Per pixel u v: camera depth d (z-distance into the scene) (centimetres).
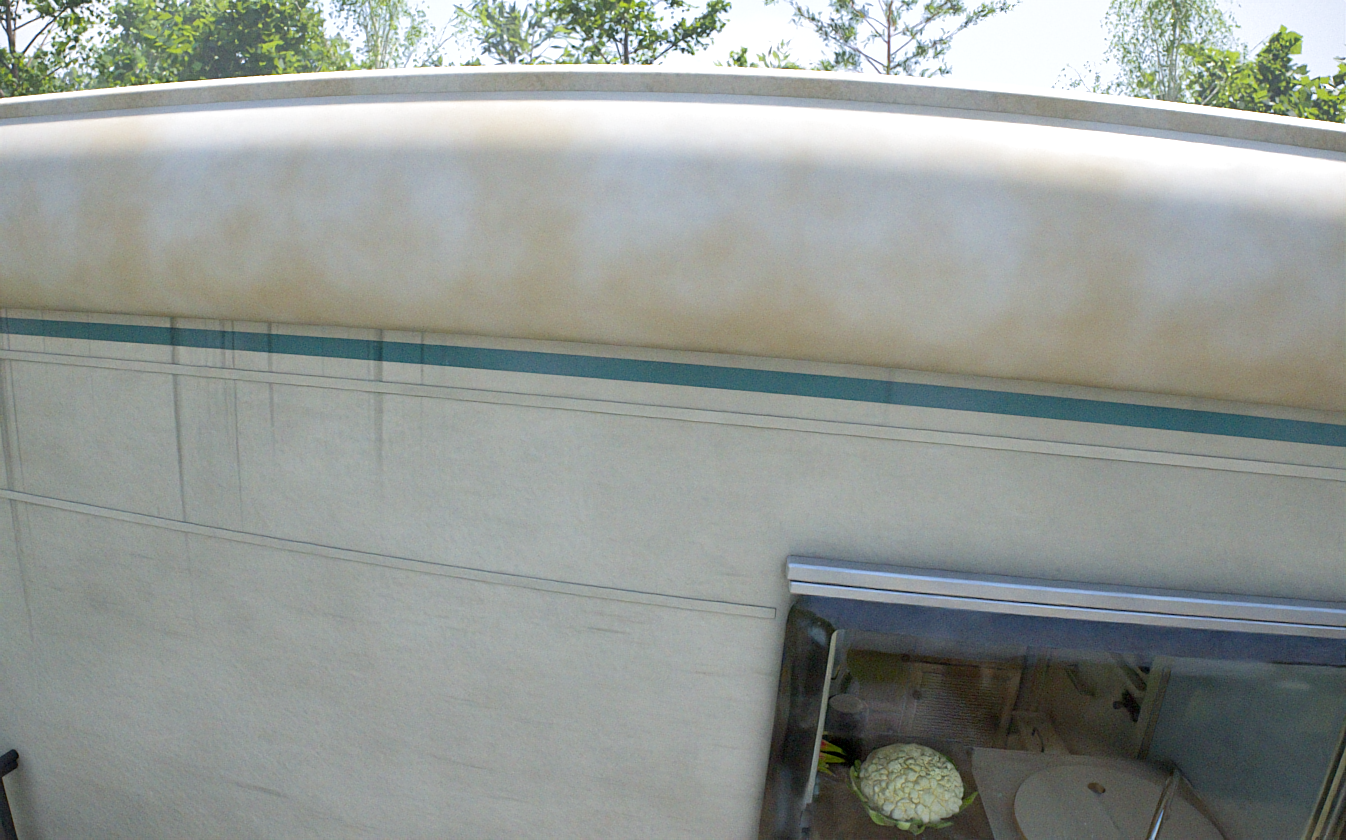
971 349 68.1
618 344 77.9
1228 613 70.1
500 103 73.2
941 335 67.3
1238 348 62.3
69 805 108.5
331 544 88.9
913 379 74.1
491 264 72.2
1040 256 63.4
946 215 64.4
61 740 105.6
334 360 84.3
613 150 69.3
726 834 87.4
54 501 96.0
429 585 87.6
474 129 72.1
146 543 94.4
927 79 73.2
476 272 72.8
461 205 71.4
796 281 67.7
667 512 80.9
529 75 73.5
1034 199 63.2
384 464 85.6
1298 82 2571.3
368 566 88.6
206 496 91.1
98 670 100.8
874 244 65.7
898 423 75.1
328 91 77.2
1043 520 74.4
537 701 88.1
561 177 69.7
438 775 92.9
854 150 66.2
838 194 65.8
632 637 84.4
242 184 75.2
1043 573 75.3
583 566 83.7
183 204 76.6
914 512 76.5
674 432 79.2
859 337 69.5
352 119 74.8
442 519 85.6
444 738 91.5
